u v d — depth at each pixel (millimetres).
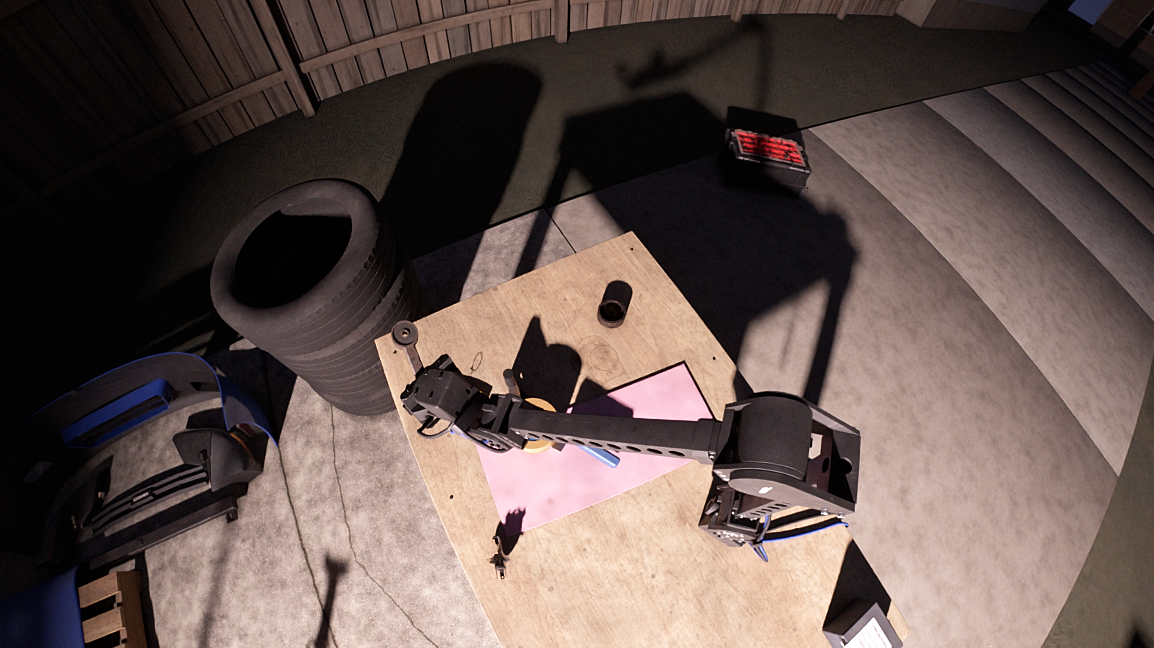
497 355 957
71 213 2192
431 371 601
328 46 2579
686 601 705
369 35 2688
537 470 827
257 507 1417
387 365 931
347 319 1119
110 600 1108
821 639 656
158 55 1911
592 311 1025
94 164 2067
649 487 820
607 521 784
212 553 1296
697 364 964
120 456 1437
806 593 705
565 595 709
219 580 1247
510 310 1018
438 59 3163
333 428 1619
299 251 1368
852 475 335
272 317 982
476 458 837
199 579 1235
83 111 1819
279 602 1243
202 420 1576
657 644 663
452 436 858
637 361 963
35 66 1455
